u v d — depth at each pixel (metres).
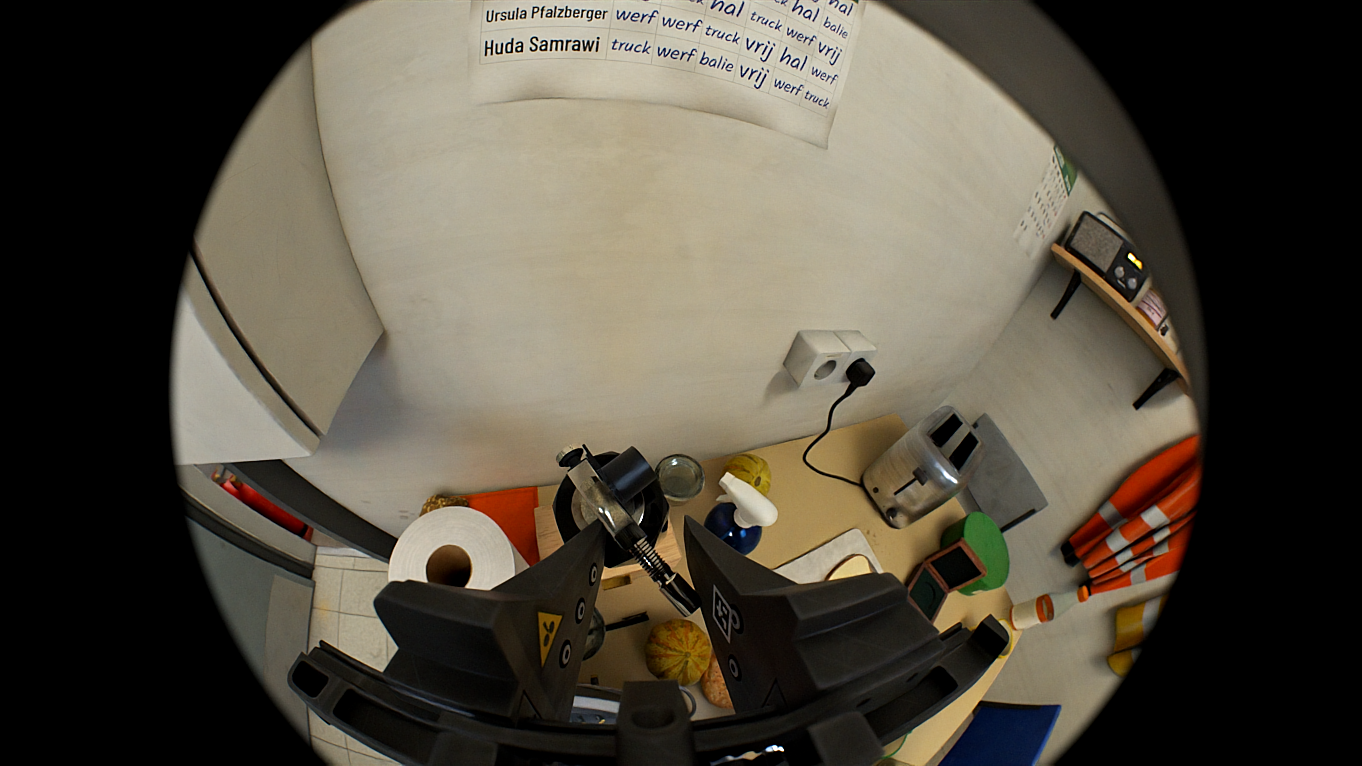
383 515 0.415
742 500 0.350
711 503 0.506
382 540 0.444
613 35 0.106
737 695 0.056
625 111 0.152
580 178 0.180
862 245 0.300
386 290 0.173
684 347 0.347
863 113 0.177
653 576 0.089
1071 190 0.264
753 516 0.346
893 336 0.472
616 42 0.111
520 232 0.195
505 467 0.416
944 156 0.216
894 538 0.490
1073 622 0.300
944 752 0.408
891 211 0.269
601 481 0.110
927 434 0.446
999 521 0.656
